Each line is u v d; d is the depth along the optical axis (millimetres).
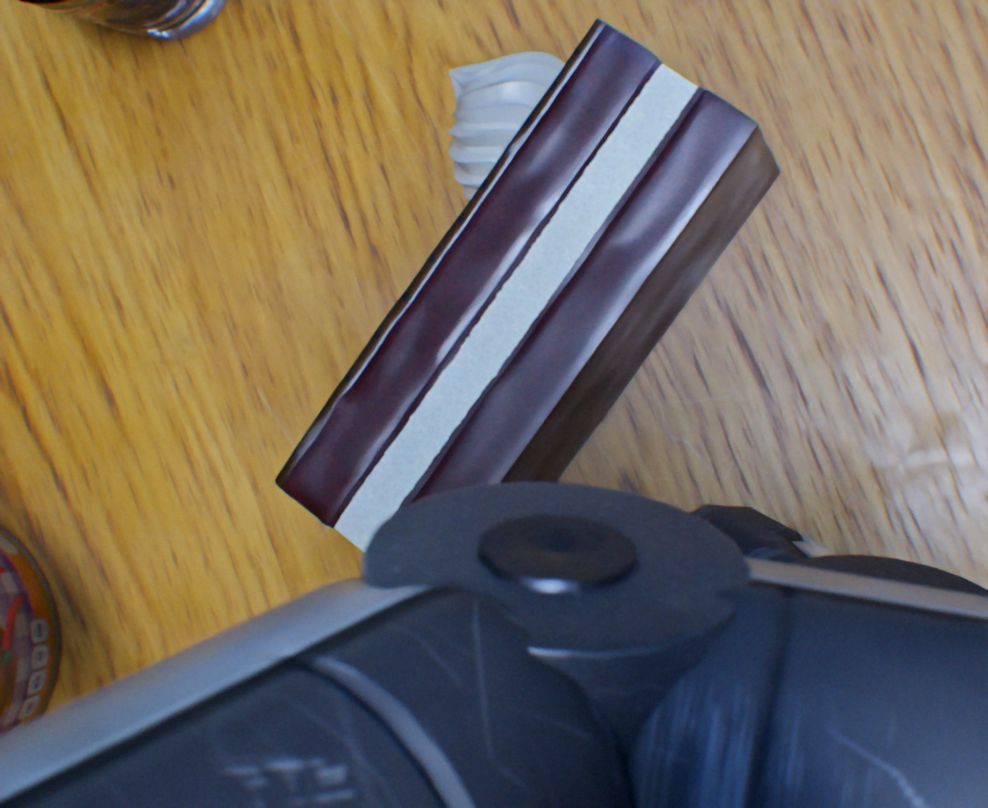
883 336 356
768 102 365
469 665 81
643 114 319
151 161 405
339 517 332
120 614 401
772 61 366
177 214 403
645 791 85
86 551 405
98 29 411
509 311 325
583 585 90
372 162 390
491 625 84
